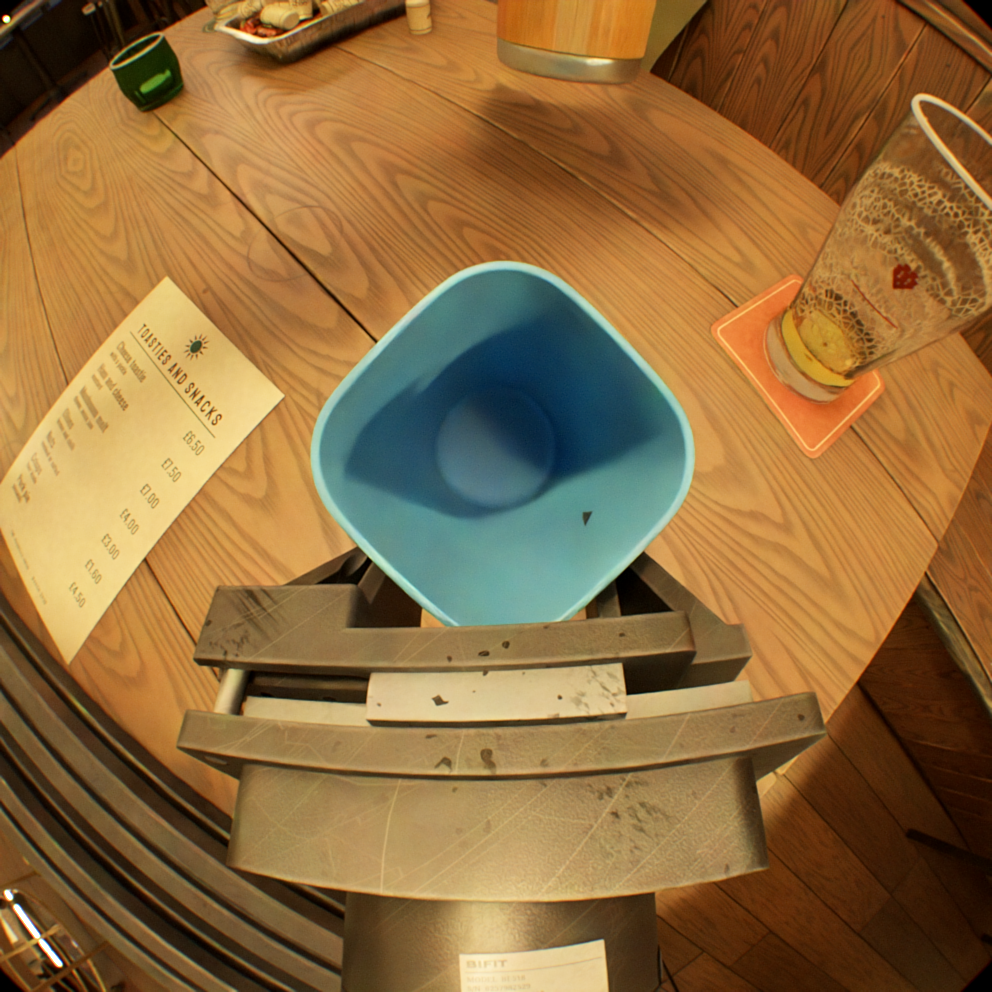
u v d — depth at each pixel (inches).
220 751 2.58
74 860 6.00
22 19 34.45
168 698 8.37
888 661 27.92
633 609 4.76
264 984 6.24
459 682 2.93
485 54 12.93
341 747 2.59
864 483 9.31
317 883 2.14
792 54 18.33
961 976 22.96
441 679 2.96
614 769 2.41
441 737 2.60
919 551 8.93
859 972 26.83
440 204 11.02
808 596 8.78
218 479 9.43
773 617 8.70
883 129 17.62
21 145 14.03
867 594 8.74
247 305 10.42
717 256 10.66
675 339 10.08
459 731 2.62
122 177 12.07
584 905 2.16
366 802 2.48
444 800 2.47
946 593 19.97
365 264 10.60
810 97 19.79
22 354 10.45
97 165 12.46
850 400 9.72
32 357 10.39
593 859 2.16
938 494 9.24
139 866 6.06
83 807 6.28
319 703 3.11
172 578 8.95
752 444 9.52
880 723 34.36
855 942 28.22
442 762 2.50
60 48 59.54
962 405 9.82
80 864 6.03
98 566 8.96
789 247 10.82
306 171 11.49
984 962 22.69
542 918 2.06
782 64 19.37
